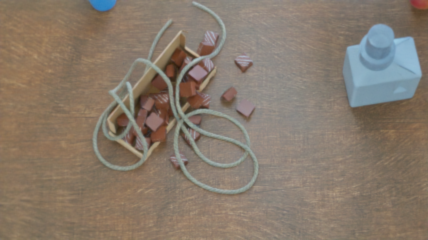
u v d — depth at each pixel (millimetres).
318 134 1704
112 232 1651
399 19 1778
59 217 1662
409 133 1701
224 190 1666
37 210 1667
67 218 1661
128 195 1673
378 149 1692
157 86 1713
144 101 1705
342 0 1794
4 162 1698
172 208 1663
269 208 1659
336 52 1758
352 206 1657
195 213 1659
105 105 1732
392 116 1712
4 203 1673
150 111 1683
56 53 1769
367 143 1696
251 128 1710
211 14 1784
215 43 1757
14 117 1727
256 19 1784
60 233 1652
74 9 1799
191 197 1669
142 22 1787
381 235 1639
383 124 1708
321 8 1789
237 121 1709
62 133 1715
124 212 1662
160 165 1690
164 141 1674
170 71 1722
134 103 1713
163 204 1666
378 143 1696
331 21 1779
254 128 1710
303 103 1725
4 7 1804
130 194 1673
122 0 1803
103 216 1661
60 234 1652
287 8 1790
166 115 1694
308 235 1642
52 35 1782
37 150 1705
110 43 1774
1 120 1726
